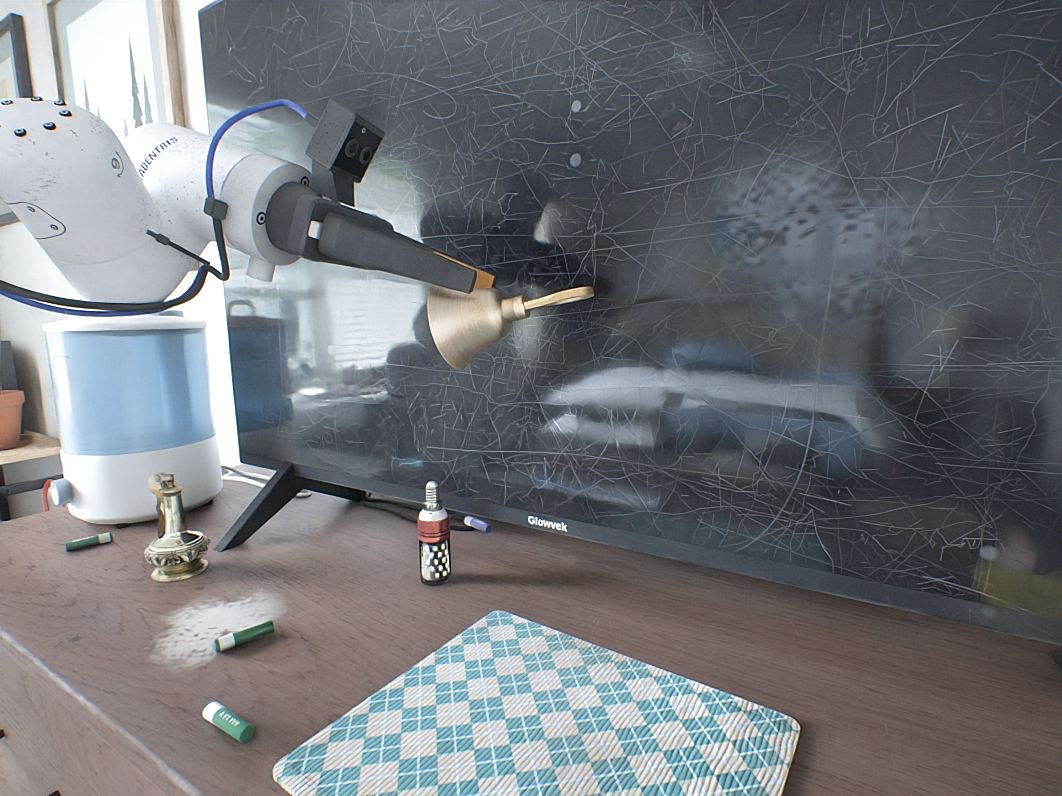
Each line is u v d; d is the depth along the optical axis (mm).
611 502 458
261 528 687
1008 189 303
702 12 373
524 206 465
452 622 469
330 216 357
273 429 699
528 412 490
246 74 635
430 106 503
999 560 327
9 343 1568
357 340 595
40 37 1311
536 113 448
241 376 722
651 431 432
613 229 426
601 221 431
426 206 521
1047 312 301
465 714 356
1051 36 287
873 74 328
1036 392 308
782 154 359
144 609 498
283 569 573
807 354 366
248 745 337
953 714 353
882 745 329
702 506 418
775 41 353
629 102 407
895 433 346
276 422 694
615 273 430
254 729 343
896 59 321
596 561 580
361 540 645
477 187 488
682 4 379
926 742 331
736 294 385
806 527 381
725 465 405
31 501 1779
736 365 391
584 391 458
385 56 523
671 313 411
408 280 545
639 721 347
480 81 472
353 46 543
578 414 464
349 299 594
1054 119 290
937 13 309
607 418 450
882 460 352
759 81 360
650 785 300
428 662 410
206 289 1076
